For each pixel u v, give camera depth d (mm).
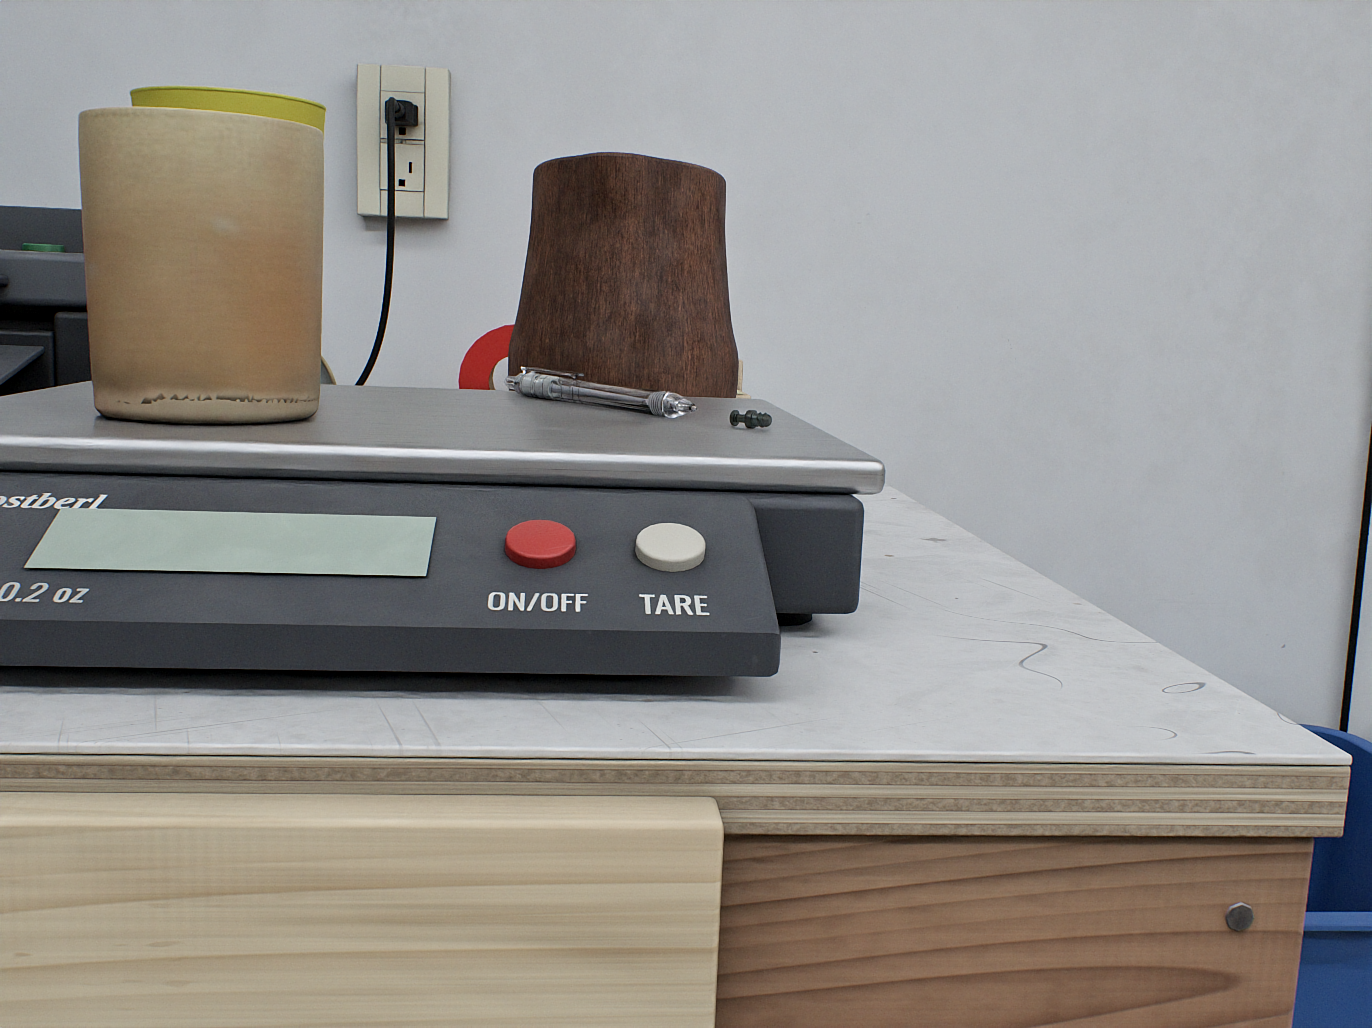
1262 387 1147
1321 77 1109
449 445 419
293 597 351
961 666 402
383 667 345
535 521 383
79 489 388
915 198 1096
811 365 1111
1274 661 1189
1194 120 1105
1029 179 1102
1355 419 1159
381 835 299
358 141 1034
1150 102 1100
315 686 356
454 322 1081
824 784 323
